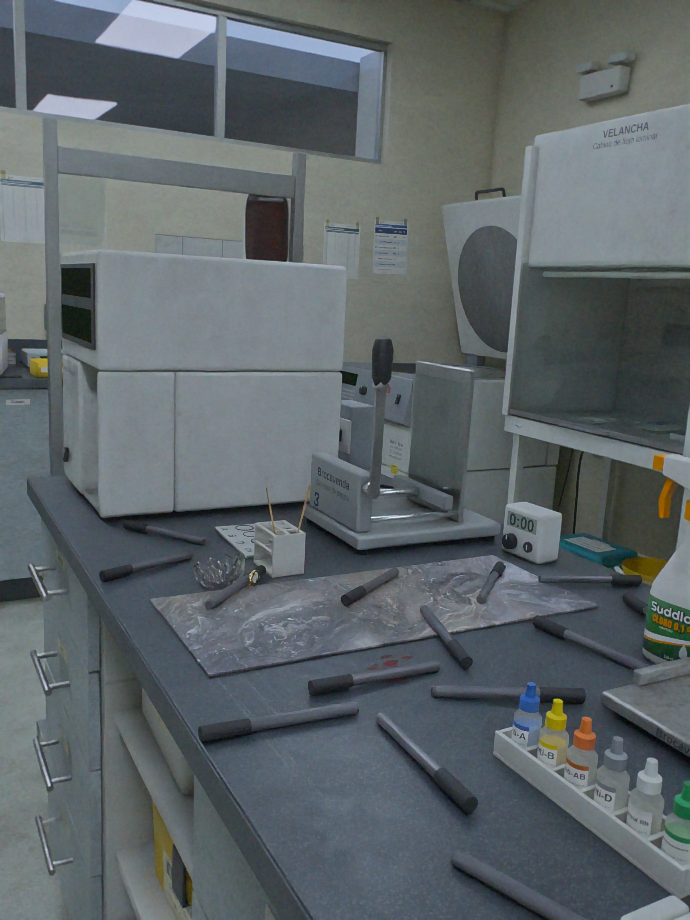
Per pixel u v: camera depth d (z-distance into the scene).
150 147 3.804
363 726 0.733
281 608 0.985
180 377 1.311
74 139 3.647
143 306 1.261
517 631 0.963
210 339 1.321
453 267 4.501
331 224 4.302
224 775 0.648
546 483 4.115
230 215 4.044
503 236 4.053
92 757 1.277
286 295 1.367
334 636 0.913
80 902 1.421
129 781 1.293
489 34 4.516
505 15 4.531
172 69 5.612
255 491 1.413
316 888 0.531
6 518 3.185
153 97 6.487
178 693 0.775
